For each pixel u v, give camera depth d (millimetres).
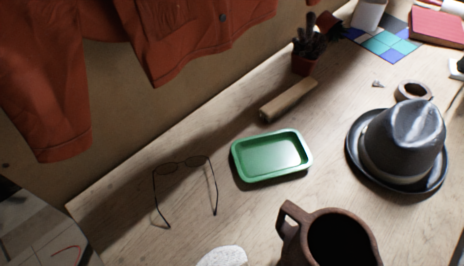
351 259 423
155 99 606
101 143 559
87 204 565
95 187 590
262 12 523
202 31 431
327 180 600
